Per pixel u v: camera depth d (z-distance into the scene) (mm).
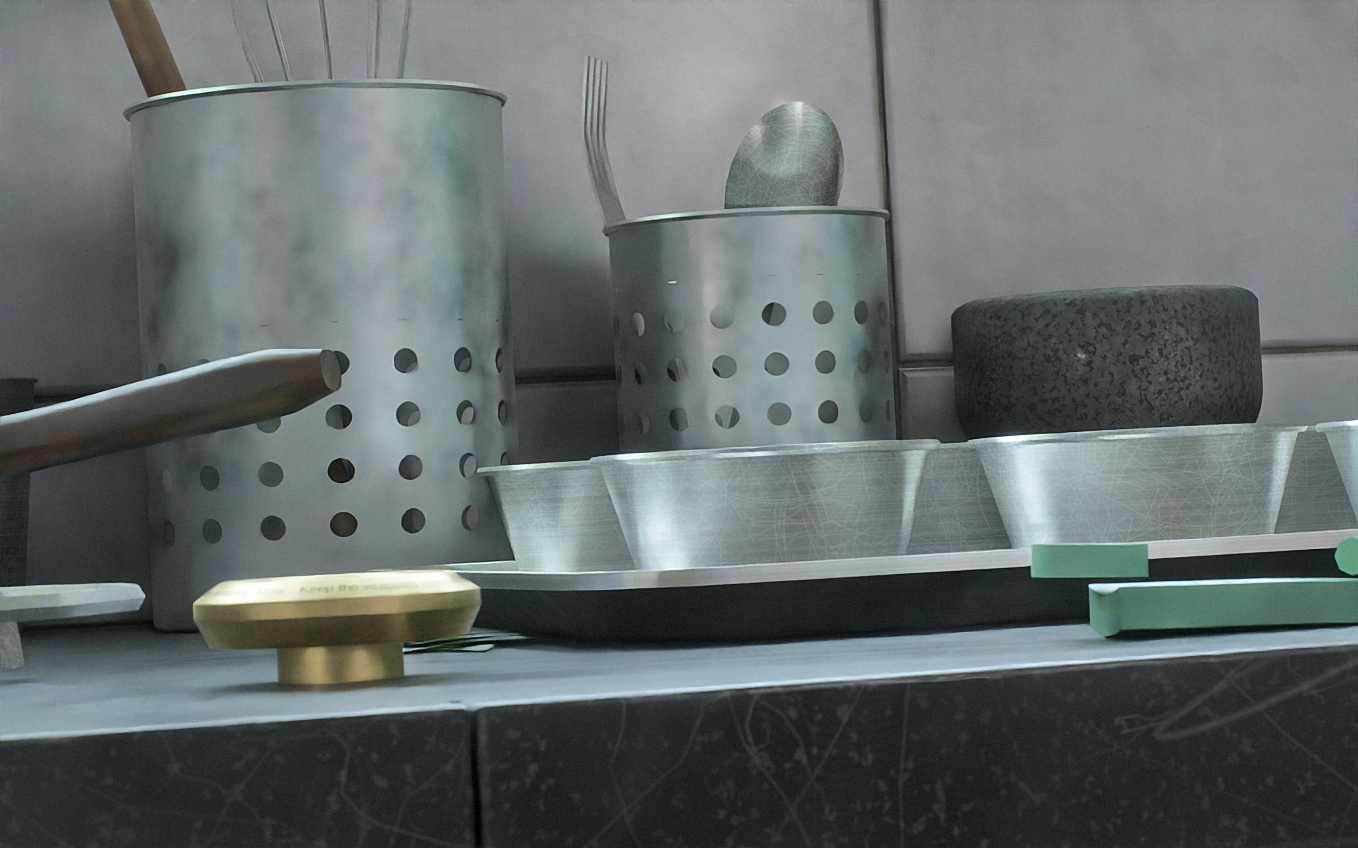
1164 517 874
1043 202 1314
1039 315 1188
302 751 592
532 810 604
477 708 603
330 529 1061
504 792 603
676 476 843
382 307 1067
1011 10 1314
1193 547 833
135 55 1143
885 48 1296
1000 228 1308
